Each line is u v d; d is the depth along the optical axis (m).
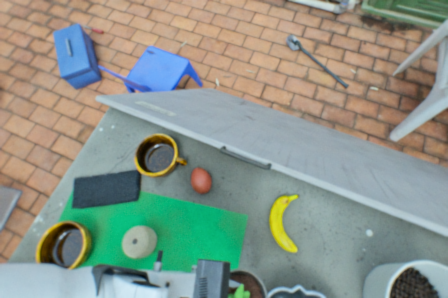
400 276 0.632
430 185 1.032
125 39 2.101
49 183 1.653
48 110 1.869
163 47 2.049
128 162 0.844
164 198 0.790
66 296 0.252
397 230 0.728
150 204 0.785
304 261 0.708
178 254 0.727
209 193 0.793
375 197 0.722
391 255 0.704
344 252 0.712
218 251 0.725
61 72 1.786
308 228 0.741
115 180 0.800
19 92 1.942
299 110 1.775
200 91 1.573
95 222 0.772
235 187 0.796
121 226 0.764
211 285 0.271
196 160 0.836
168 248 0.734
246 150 0.782
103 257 0.733
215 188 0.798
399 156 1.449
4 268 0.240
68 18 2.224
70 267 0.673
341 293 0.675
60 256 0.730
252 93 1.845
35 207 1.596
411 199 0.797
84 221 0.774
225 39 2.052
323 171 0.806
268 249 0.724
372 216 0.745
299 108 1.781
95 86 1.933
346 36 2.010
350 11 2.107
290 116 1.674
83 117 1.831
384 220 0.740
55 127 1.811
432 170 1.342
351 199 0.766
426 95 1.775
